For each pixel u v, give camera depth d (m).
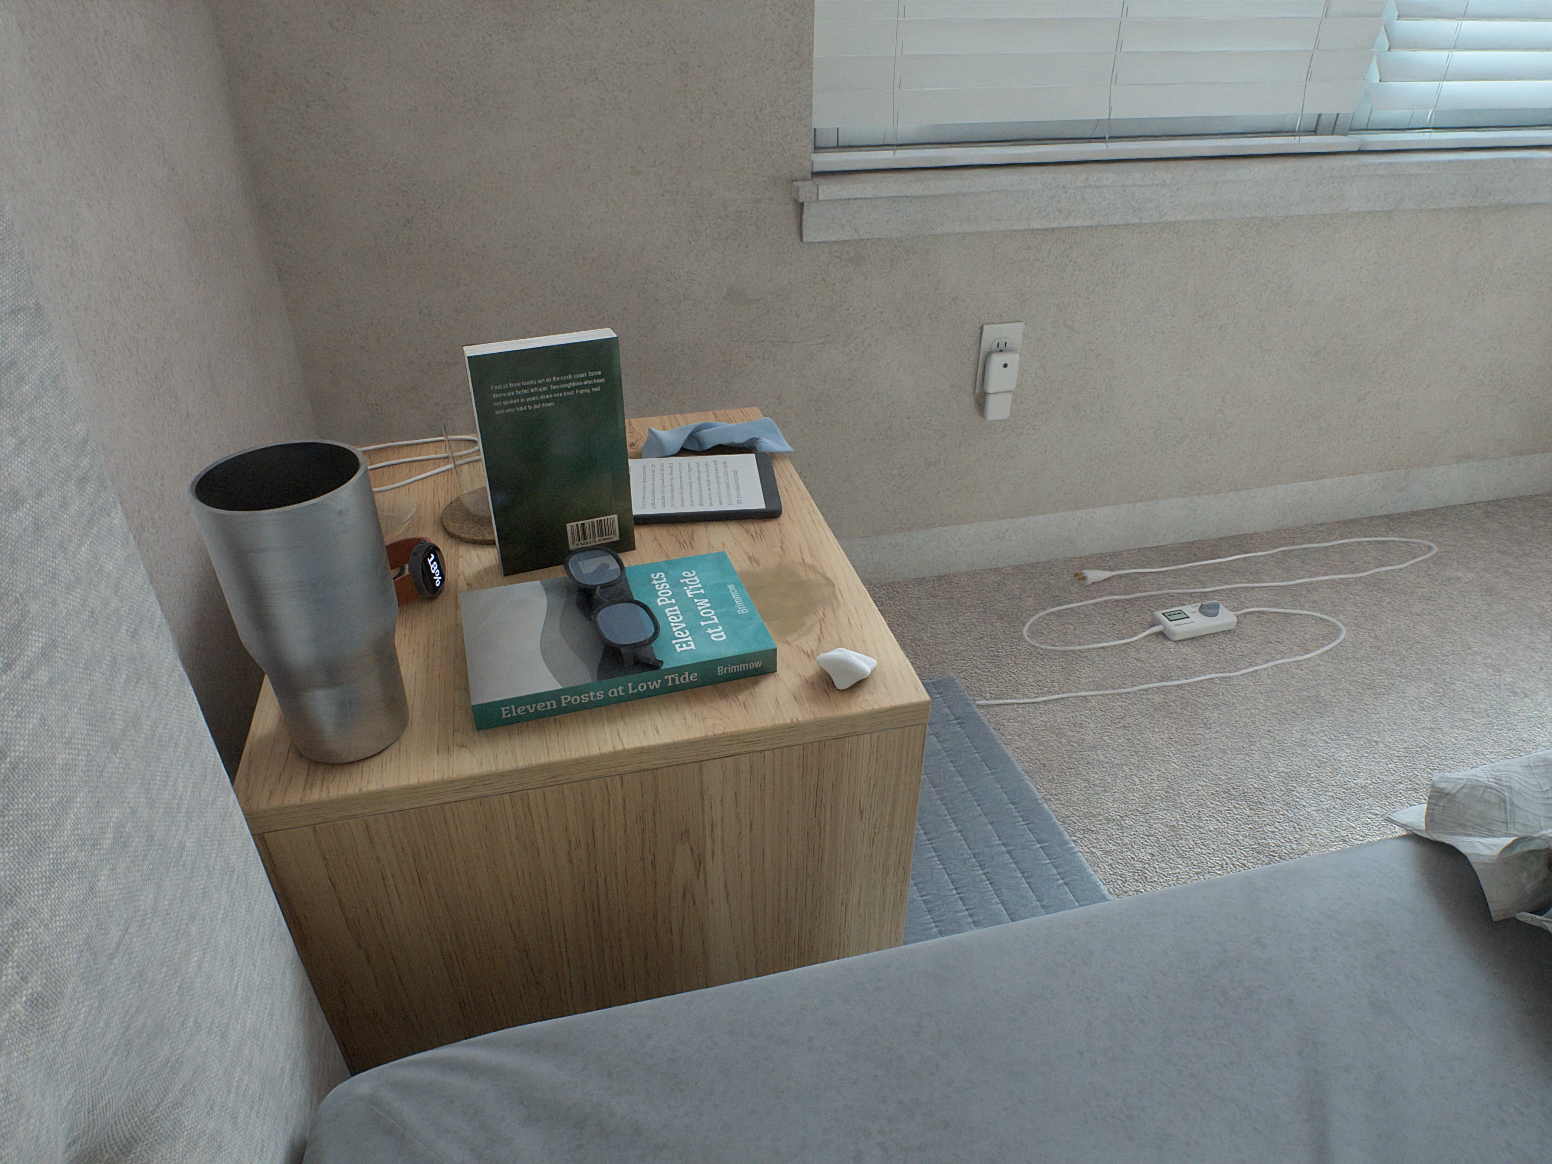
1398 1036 0.525
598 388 0.729
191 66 1.012
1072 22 1.376
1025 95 1.416
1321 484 1.887
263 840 0.583
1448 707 1.467
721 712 0.643
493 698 0.621
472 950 0.674
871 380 1.551
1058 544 1.799
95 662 0.373
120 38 0.825
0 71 0.616
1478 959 0.565
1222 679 1.522
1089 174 1.424
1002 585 1.742
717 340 1.457
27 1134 0.294
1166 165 1.476
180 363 0.877
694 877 0.688
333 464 0.571
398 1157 0.470
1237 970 0.559
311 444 0.567
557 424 0.731
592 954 0.705
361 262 1.284
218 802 0.477
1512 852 0.585
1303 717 1.448
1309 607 1.687
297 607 0.527
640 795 0.636
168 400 0.838
